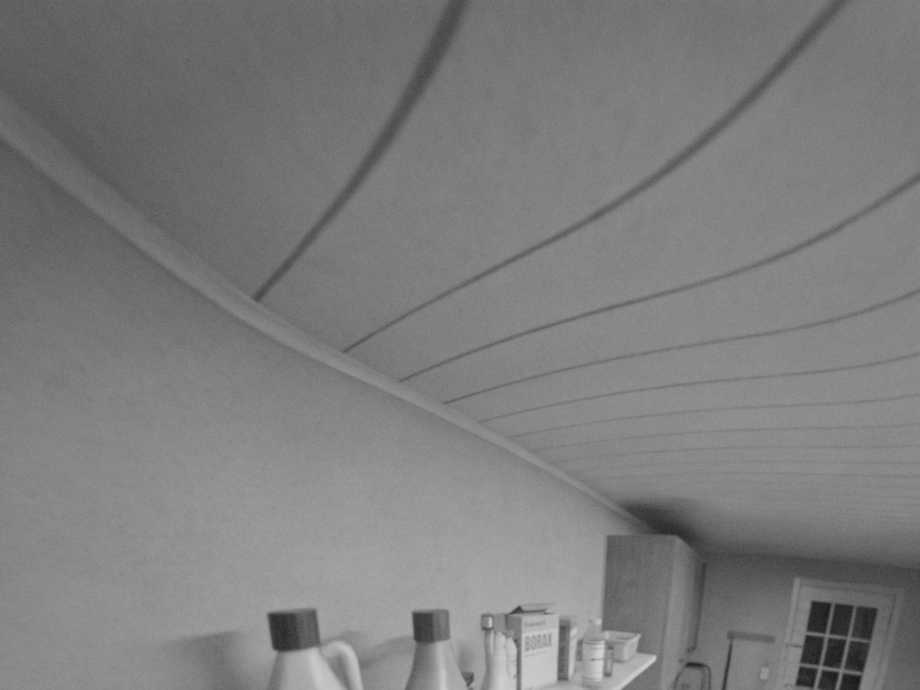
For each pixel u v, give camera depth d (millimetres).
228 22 209
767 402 553
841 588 2763
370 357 462
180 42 219
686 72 204
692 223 266
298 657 382
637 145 225
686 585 1853
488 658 688
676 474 1059
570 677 1145
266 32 208
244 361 364
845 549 2176
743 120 219
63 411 274
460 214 265
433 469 677
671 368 490
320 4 199
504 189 248
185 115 240
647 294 343
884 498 978
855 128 226
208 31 213
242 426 378
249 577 429
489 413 686
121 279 293
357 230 279
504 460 865
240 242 296
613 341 435
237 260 310
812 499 1135
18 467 263
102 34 226
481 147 229
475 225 273
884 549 1925
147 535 324
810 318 351
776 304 337
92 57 233
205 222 287
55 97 252
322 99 221
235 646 429
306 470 464
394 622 670
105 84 240
